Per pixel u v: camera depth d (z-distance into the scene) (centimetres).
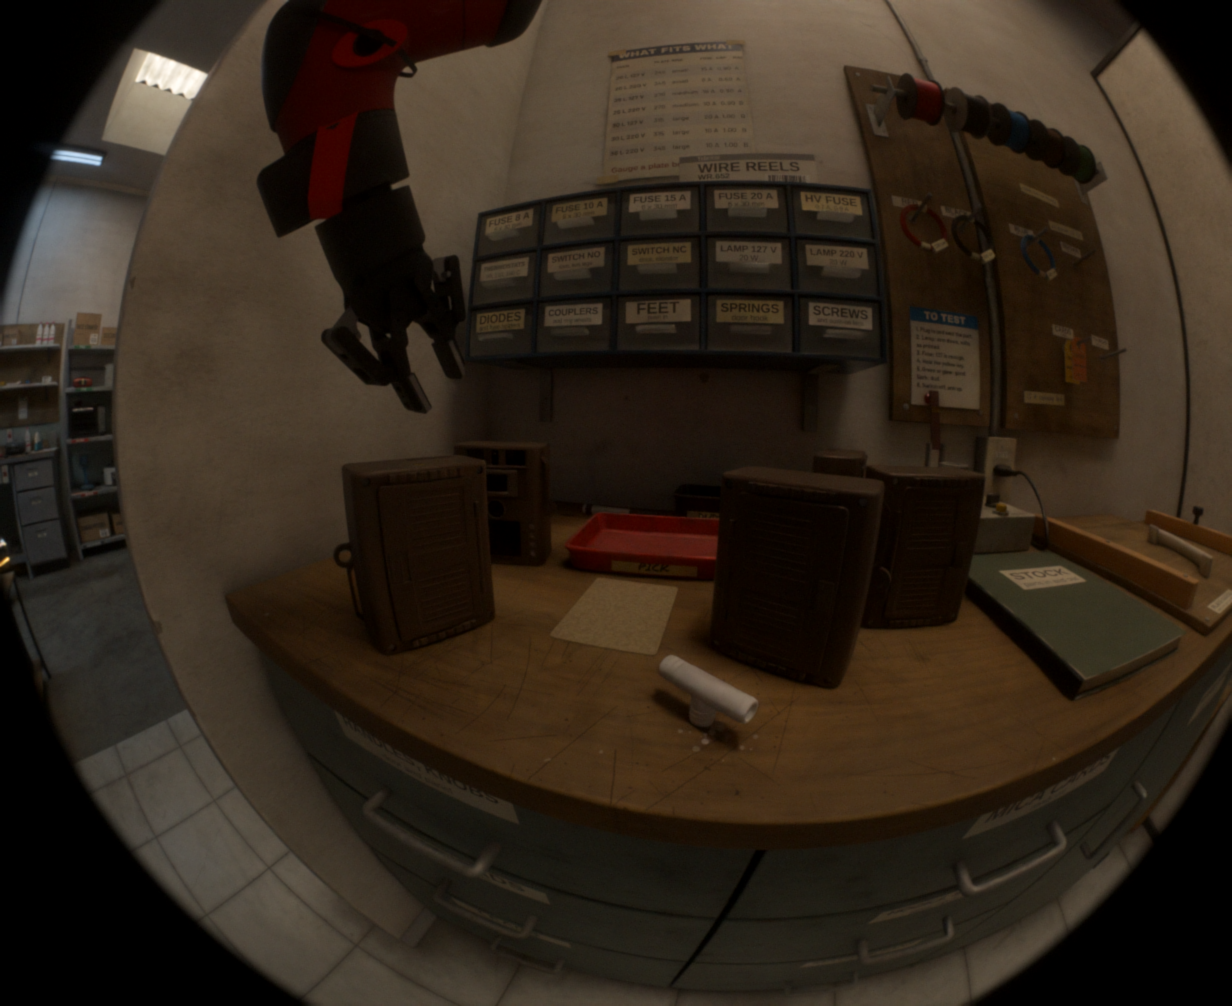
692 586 37.4
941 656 21.1
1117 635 11.9
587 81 64.8
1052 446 49.9
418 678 20.0
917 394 54.9
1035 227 44.3
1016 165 43.0
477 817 17.4
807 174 45.2
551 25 65.0
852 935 11.9
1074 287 43.0
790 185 44.3
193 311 19.2
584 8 62.6
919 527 25.3
